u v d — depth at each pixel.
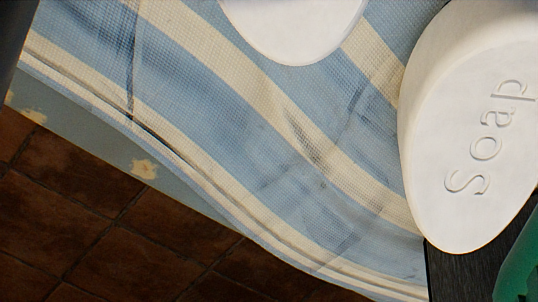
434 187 0.253
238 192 0.281
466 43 0.221
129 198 1.540
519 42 0.217
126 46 0.235
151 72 0.242
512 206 0.263
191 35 0.237
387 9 0.244
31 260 1.610
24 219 1.531
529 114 0.244
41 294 1.684
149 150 0.262
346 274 0.320
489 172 0.255
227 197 0.281
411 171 0.248
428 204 0.255
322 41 0.206
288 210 0.291
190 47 0.239
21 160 1.434
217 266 1.713
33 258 1.607
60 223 1.553
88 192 1.512
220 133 0.262
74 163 1.460
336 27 0.205
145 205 1.560
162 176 0.272
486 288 0.286
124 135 0.258
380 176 0.288
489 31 0.218
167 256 1.666
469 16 0.226
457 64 0.224
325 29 0.205
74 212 1.540
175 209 1.581
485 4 0.224
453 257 0.300
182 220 1.604
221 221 0.292
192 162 0.268
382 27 0.248
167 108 0.252
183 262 1.686
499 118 0.243
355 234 0.306
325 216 0.296
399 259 0.320
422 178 0.250
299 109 0.262
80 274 1.660
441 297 0.291
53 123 0.250
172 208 1.577
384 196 0.295
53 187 1.490
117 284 1.700
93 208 1.542
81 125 0.252
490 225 0.264
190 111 0.254
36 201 1.505
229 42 0.241
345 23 0.205
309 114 0.264
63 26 0.226
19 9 0.154
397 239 0.312
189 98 0.251
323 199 0.290
